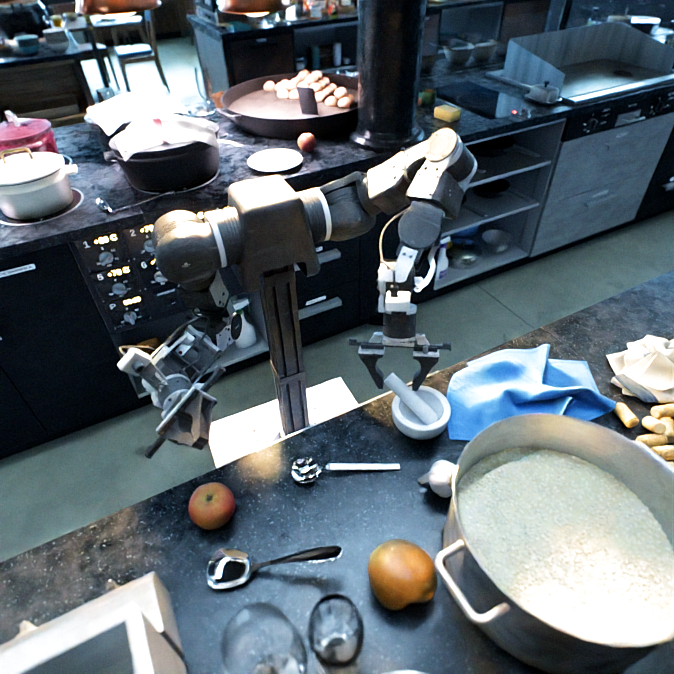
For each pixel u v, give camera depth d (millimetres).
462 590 632
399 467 813
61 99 3715
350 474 811
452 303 2565
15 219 1506
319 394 1494
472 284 2685
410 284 770
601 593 596
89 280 1580
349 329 2430
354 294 2198
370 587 676
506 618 560
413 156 804
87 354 1738
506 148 2346
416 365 2231
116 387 1884
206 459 1885
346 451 845
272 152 1821
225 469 825
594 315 1096
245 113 2048
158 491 1788
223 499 716
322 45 4413
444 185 751
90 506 1751
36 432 1833
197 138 1574
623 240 2976
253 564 690
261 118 1867
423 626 638
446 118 2045
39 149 1707
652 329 1055
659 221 3133
